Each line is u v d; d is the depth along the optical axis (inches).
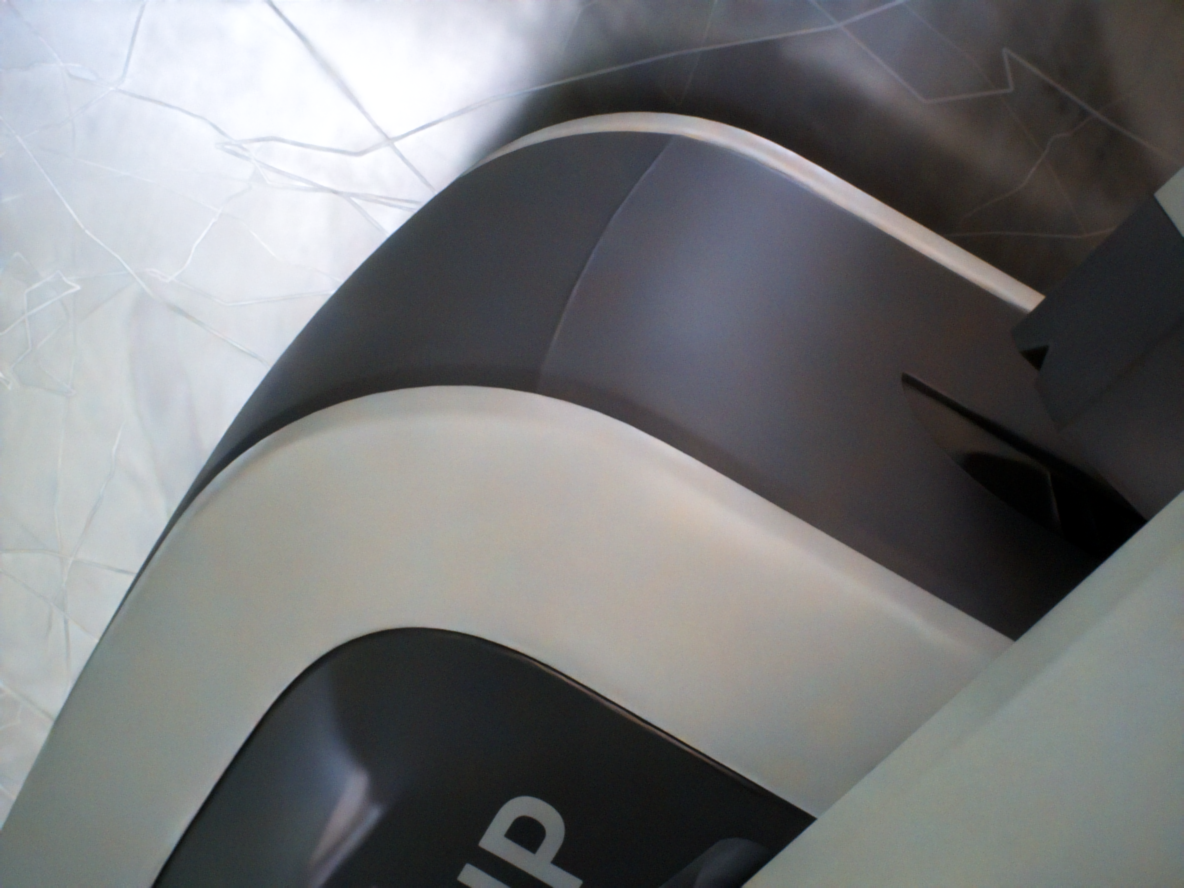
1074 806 3.21
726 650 4.68
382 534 4.72
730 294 5.43
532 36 6.62
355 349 5.10
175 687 4.93
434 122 6.75
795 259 5.73
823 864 3.58
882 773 3.70
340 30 6.71
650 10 6.54
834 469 5.01
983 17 6.38
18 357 7.23
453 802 4.83
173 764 4.95
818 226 5.94
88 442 7.29
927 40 6.43
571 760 4.75
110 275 7.08
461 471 4.71
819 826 3.74
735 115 6.59
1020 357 5.88
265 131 6.85
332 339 5.24
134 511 7.34
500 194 5.76
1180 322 4.85
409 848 4.88
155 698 4.96
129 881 5.04
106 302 7.12
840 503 4.92
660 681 4.67
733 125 6.60
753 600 4.68
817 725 4.68
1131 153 6.44
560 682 4.69
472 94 6.70
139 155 6.94
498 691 4.72
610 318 5.12
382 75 6.73
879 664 4.69
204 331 7.09
